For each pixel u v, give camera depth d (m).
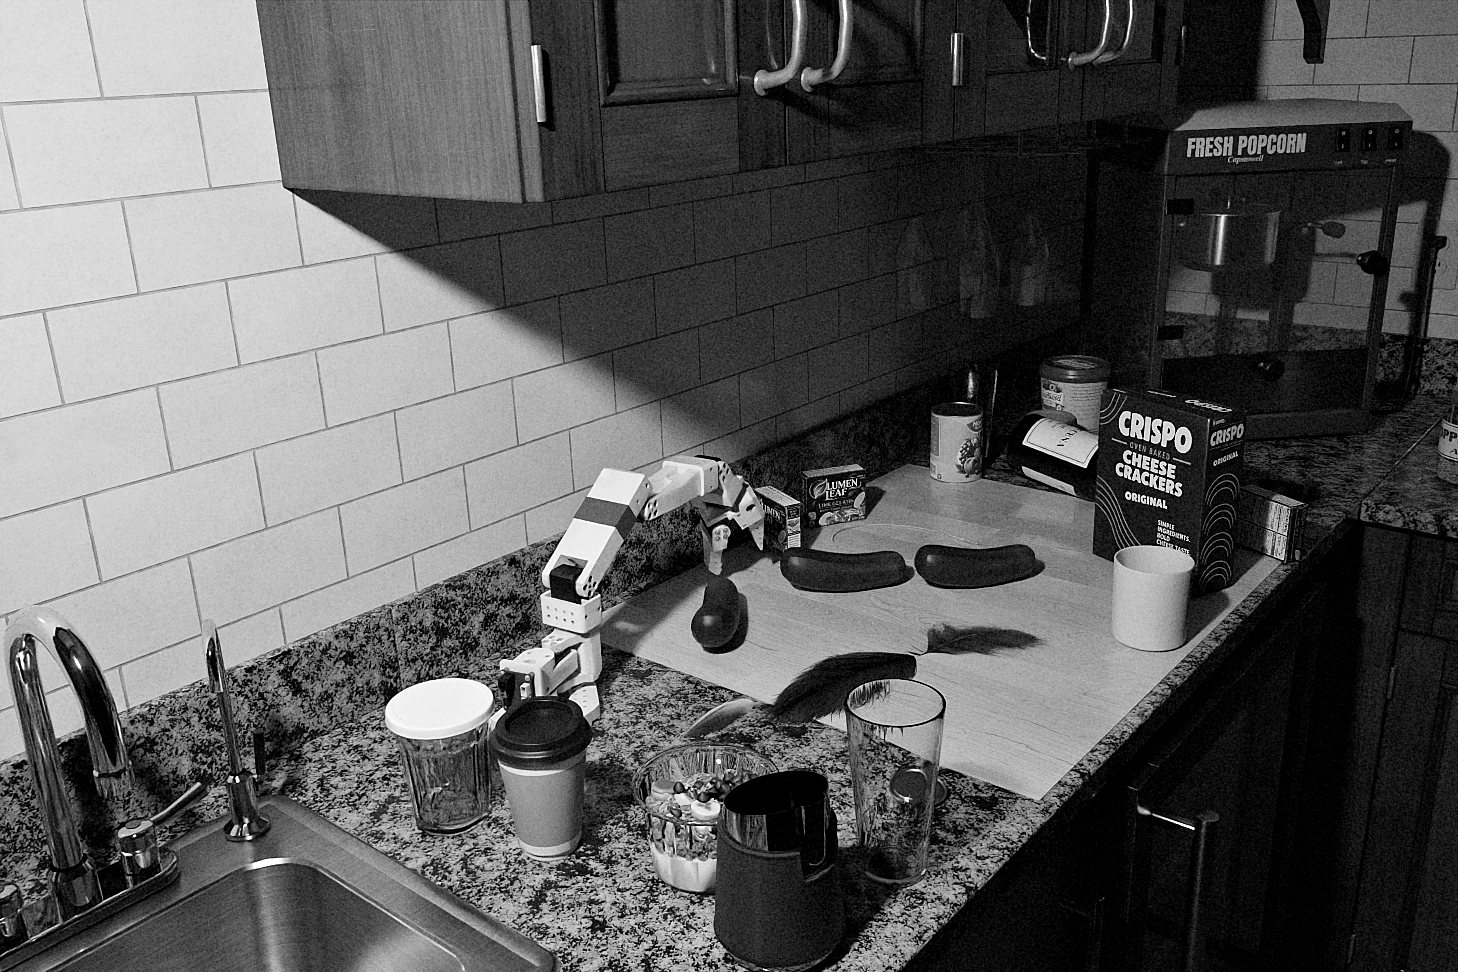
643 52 0.954
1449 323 2.161
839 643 1.368
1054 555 1.579
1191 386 1.932
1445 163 2.100
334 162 1.039
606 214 1.401
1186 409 1.410
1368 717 1.838
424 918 0.952
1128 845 1.205
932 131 1.272
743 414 1.657
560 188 0.905
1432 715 1.780
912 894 0.963
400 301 1.212
